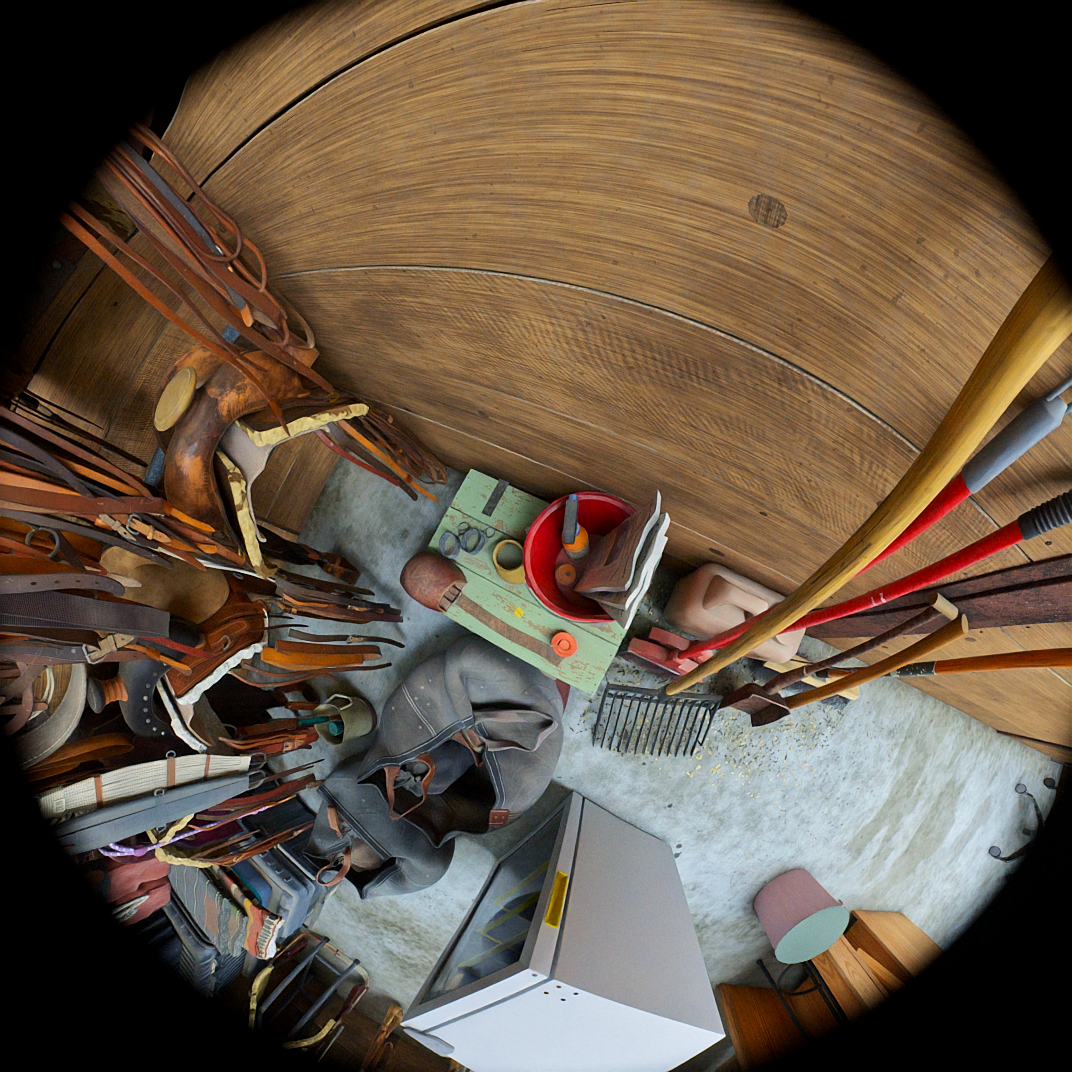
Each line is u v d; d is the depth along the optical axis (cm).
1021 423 9.0
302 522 147.5
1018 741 56.2
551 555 97.4
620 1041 16.9
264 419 54.1
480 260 32.3
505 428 77.5
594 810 98.7
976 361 10.6
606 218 21.8
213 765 48.8
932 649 38.0
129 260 29.7
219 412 42.4
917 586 28.3
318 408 62.4
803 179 10.3
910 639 58.1
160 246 15.0
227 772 53.4
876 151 5.7
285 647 68.9
